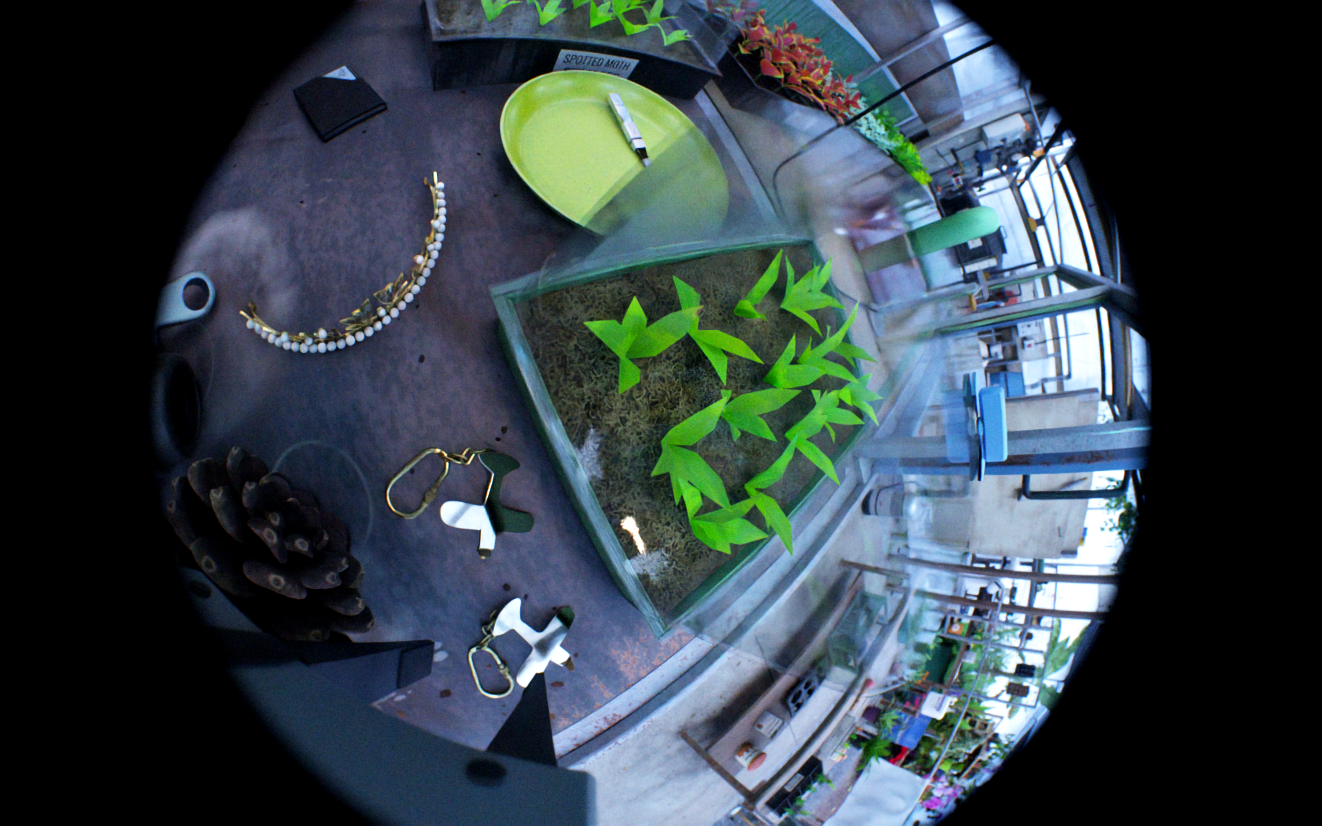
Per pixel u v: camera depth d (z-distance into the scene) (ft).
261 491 0.239
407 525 0.496
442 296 0.562
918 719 4.579
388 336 0.505
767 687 4.580
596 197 0.731
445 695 0.461
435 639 0.483
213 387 0.281
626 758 3.136
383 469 0.485
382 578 0.453
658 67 0.762
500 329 0.564
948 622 6.507
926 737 6.660
